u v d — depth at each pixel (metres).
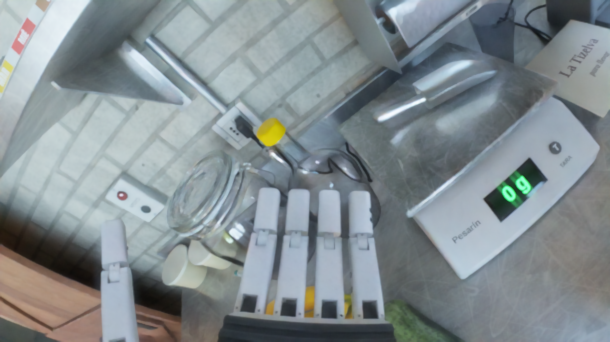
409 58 0.405
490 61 0.347
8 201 0.453
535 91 0.269
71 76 0.230
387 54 0.410
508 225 0.262
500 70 0.325
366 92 0.547
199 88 0.444
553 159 0.252
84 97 0.404
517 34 0.464
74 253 0.605
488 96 0.316
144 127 0.477
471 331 0.250
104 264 0.109
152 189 0.564
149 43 0.374
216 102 0.469
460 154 0.299
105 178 0.510
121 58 0.355
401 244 0.386
